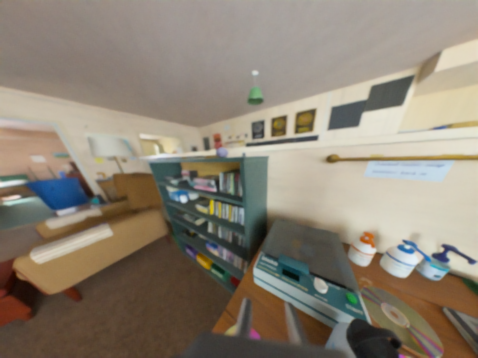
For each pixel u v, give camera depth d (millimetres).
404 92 1630
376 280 330
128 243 958
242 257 552
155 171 838
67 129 2021
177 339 621
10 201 3139
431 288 306
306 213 532
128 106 2285
